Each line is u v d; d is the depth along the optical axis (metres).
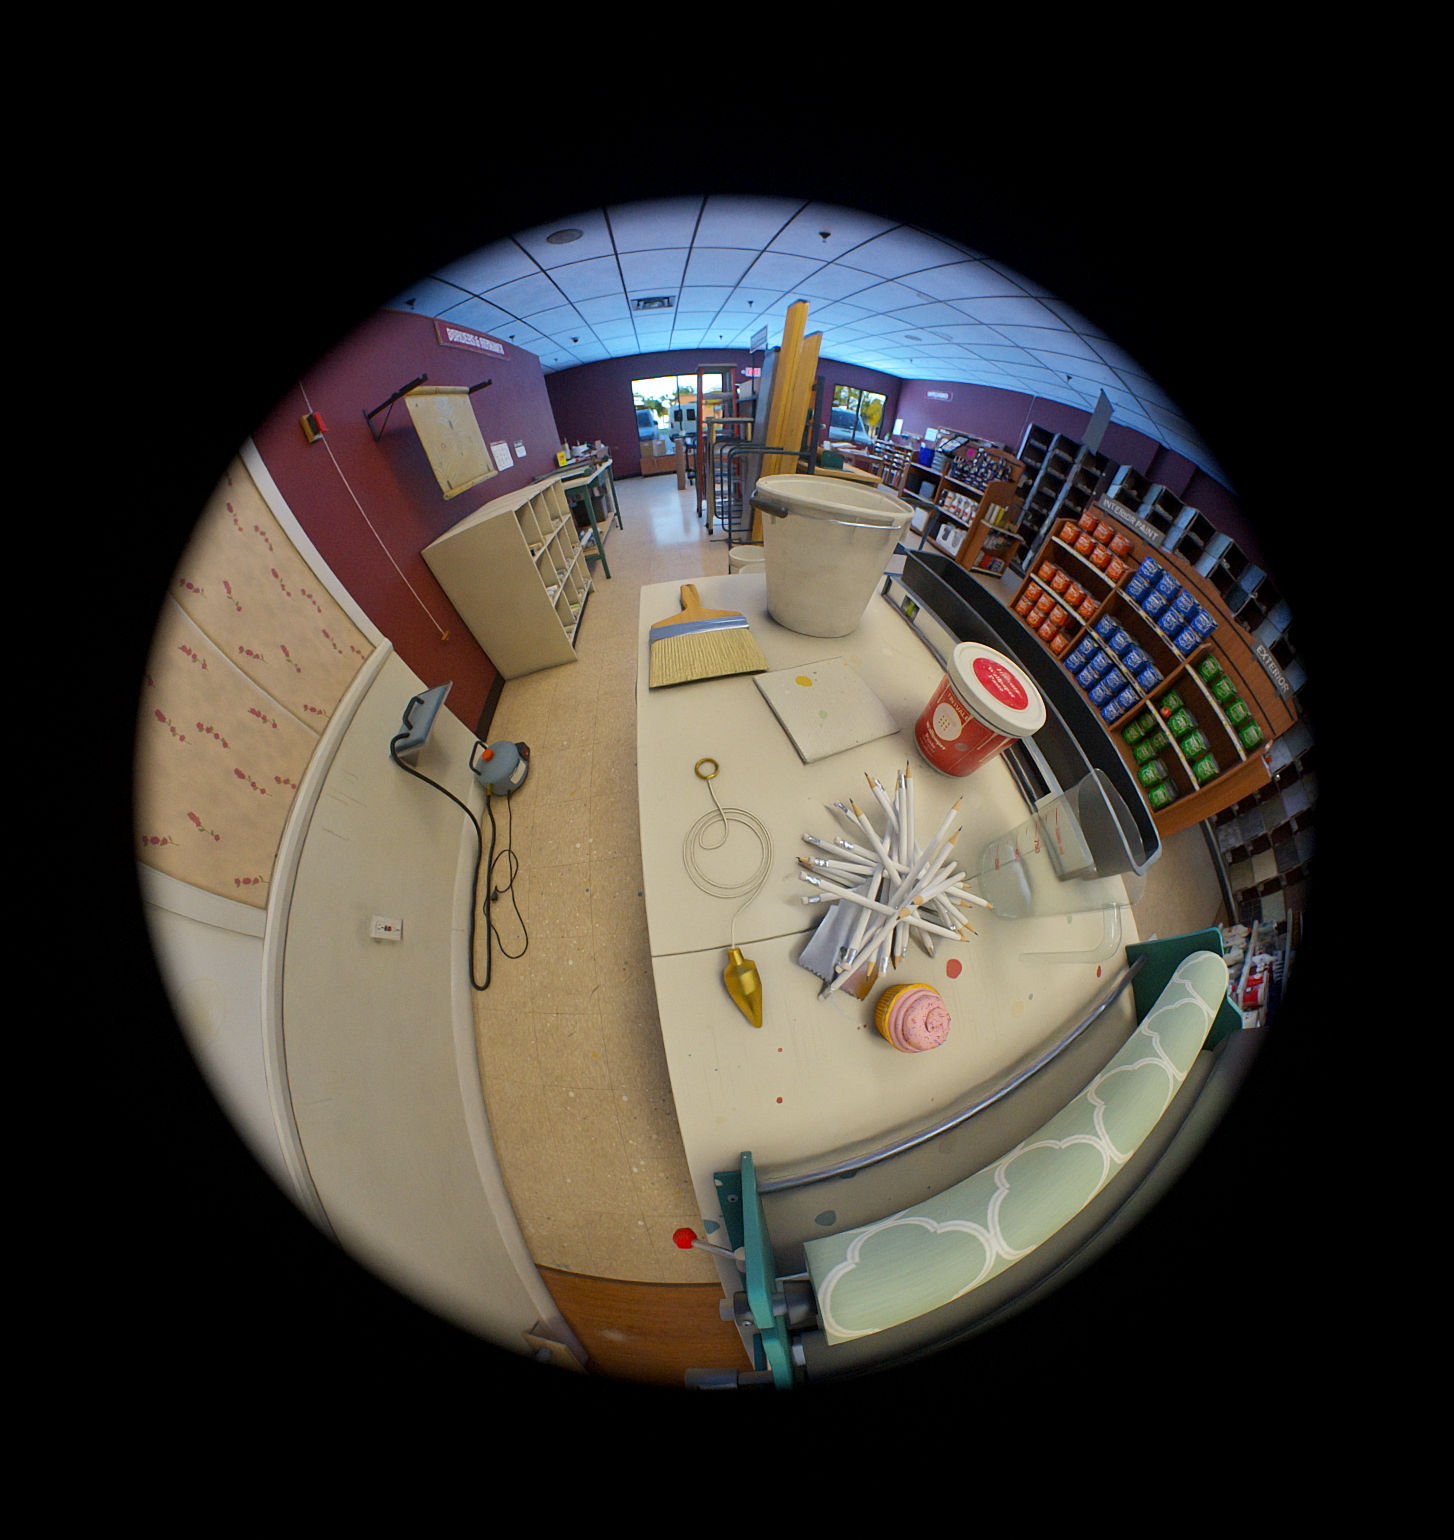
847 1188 0.142
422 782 0.927
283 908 0.292
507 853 1.211
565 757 1.433
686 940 0.261
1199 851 0.940
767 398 1.252
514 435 1.326
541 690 1.665
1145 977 0.157
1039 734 0.306
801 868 0.288
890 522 0.259
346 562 0.481
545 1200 0.518
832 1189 0.143
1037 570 1.699
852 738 0.349
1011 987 0.216
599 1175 0.616
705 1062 0.211
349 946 0.475
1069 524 1.144
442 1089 0.574
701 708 0.378
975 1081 0.177
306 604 0.343
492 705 1.586
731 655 0.395
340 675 0.528
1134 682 1.110
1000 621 0.402
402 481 0.586
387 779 0.748
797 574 0.355
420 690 0.921
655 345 2.295
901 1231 0.060
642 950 1.045
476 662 1.421
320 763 0.465
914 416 3.478
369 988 0.493
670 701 0.385
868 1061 0.204
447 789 1.076
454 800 1.018
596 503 2.368
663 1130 0.732
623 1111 0.761
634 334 1.722
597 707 1.573
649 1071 0.841
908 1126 0.167
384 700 0.732
